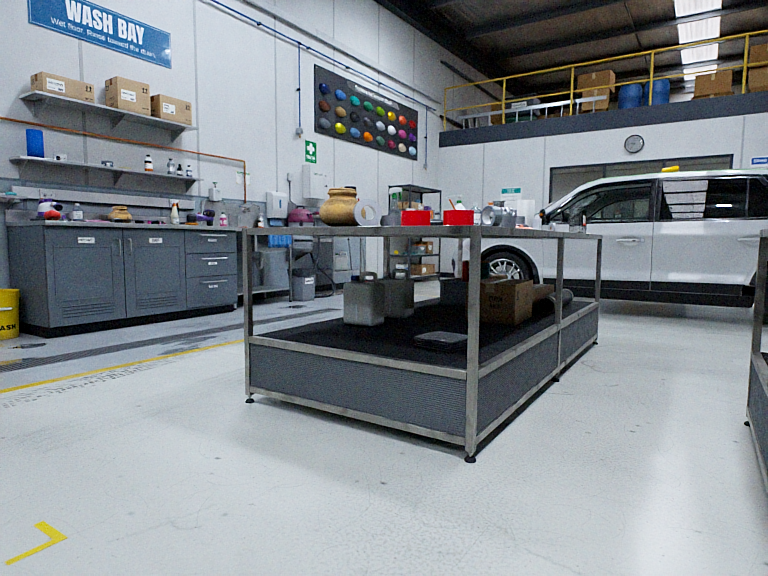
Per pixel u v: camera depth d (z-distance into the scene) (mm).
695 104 7804
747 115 7466
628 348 3543
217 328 4238
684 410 2242
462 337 2062
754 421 1840
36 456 1726
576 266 5204
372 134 8204
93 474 1597
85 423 2037
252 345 2268
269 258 6431
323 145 7212
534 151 9230
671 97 15377
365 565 1158
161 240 4421
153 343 3601
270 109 6307
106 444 1830
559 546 1235
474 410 1681
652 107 8129
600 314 5200
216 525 1316
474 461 1696
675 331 4233
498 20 10080
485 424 1795
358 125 7864
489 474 1614
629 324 4579
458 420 1720
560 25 10293
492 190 9730
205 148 5526
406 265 8859
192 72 5335
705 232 4535
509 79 13351
